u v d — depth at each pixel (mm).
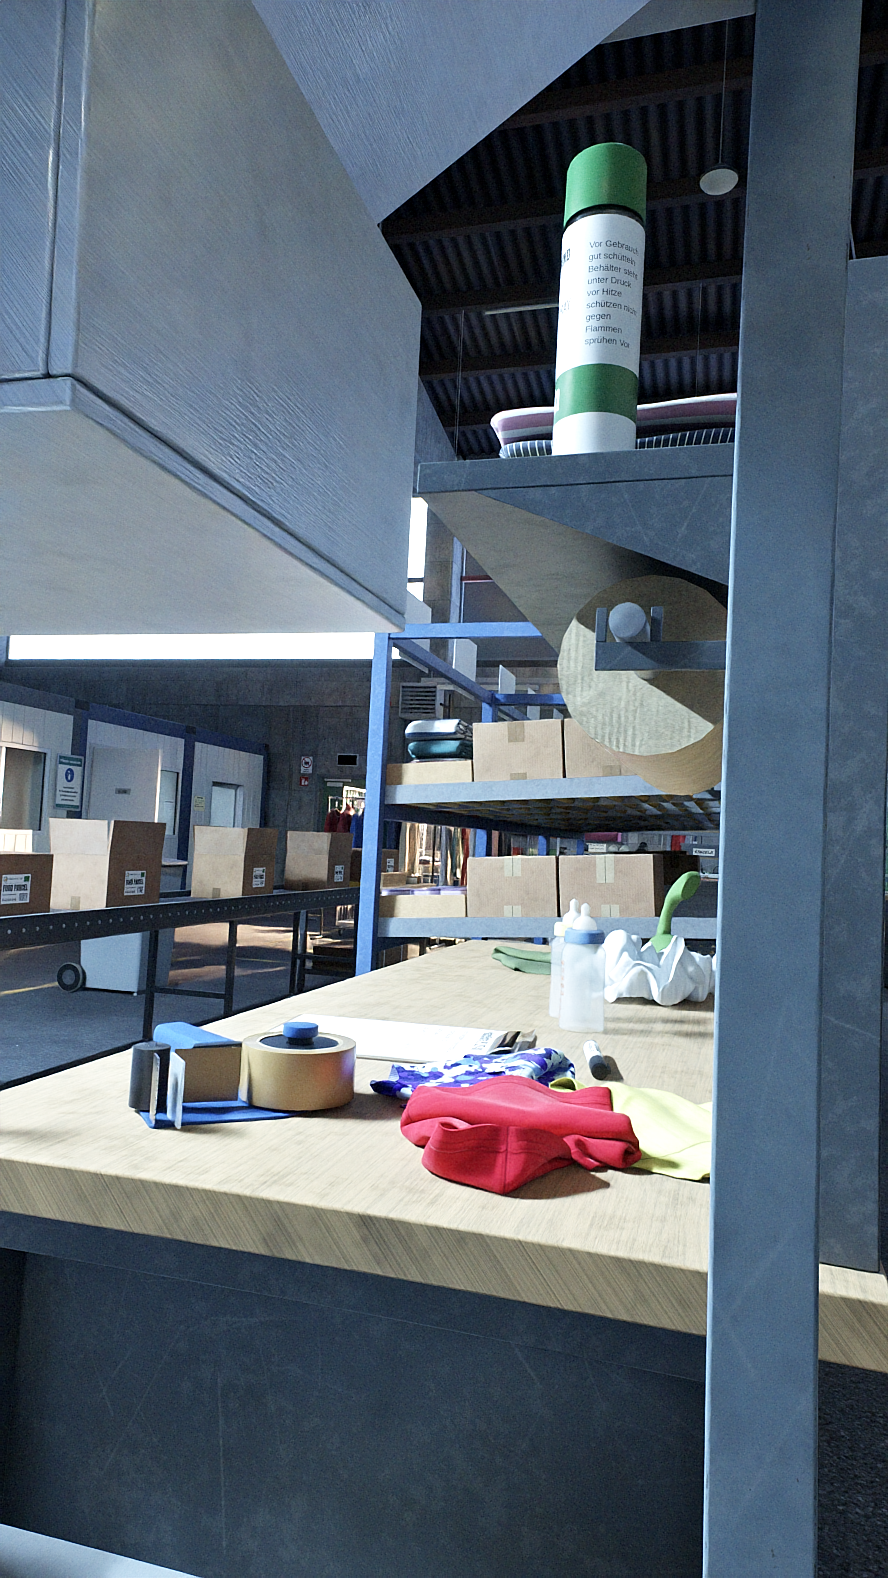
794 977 353
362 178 228
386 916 2889
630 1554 706
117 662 18155
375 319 212
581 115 9955
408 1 213
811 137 371
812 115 372
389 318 220
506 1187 726
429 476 793
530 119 10049
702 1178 792
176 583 200
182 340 141
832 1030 647
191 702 17606
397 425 227
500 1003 1596
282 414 171
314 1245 693
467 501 807
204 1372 803
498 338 13642
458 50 234
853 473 666
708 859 9811
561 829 5865
